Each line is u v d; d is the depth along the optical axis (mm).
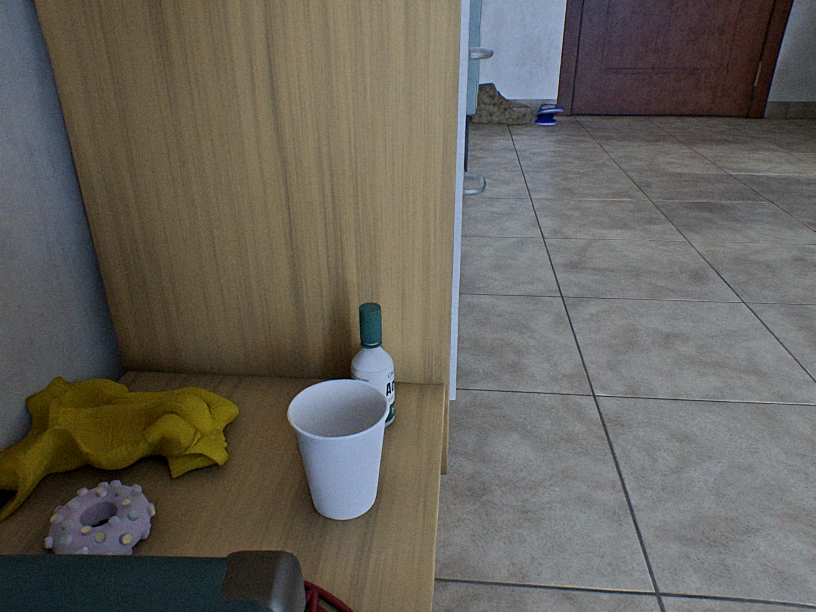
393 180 583
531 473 740
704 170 2063
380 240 611
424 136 563
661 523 669
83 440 585
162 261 643
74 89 572
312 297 646
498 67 2986
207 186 602
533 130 2729
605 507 691
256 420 622
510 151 2350
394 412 615
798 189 1853
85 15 542
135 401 634
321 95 555
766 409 854
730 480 728
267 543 480
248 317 664
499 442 792
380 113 557
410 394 661
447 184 581
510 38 2926
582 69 2960
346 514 498
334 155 578
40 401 586
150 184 607
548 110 2800
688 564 620
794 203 1726
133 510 470
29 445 528
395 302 640
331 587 444
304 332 666
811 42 2826
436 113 553
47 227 613
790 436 801
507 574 610
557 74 2978
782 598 584
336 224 608
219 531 491
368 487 495
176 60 553
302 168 586
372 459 482
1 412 558
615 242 1451
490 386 908
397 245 612
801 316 1106
